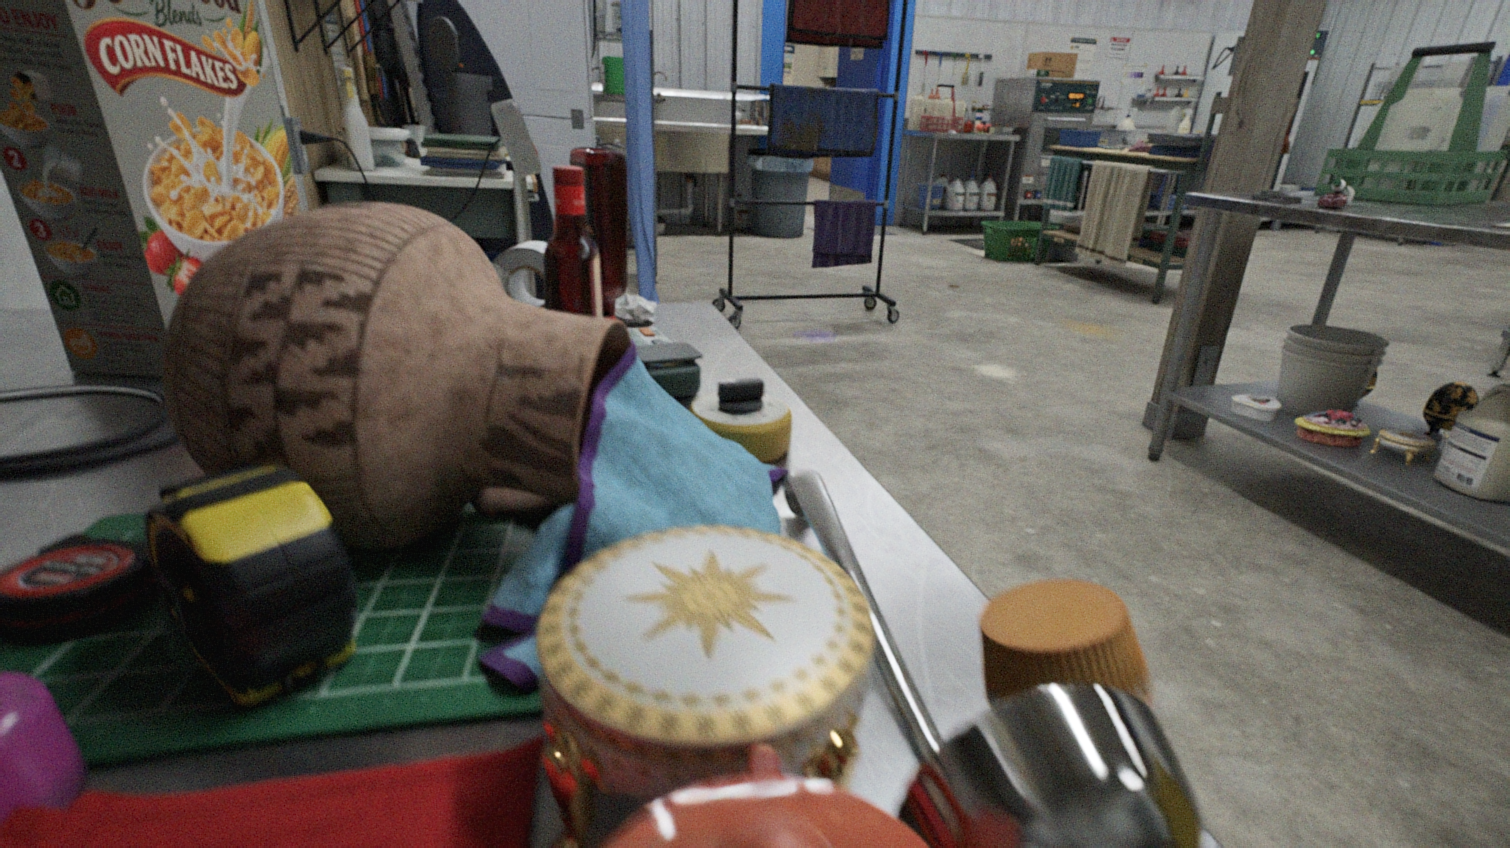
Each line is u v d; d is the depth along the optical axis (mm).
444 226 393
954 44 7781
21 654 344
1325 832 1452
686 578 288
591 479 385
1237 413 2636
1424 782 1582
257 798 279
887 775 301
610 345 431
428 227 380
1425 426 2604
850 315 4684
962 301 5168
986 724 215
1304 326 2704
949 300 5177
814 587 290
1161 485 2721
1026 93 7577
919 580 424
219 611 289
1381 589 2198
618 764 239
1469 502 2104
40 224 601
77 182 590
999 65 7995
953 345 4198
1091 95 7617
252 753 301
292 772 294
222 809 275
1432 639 2006
